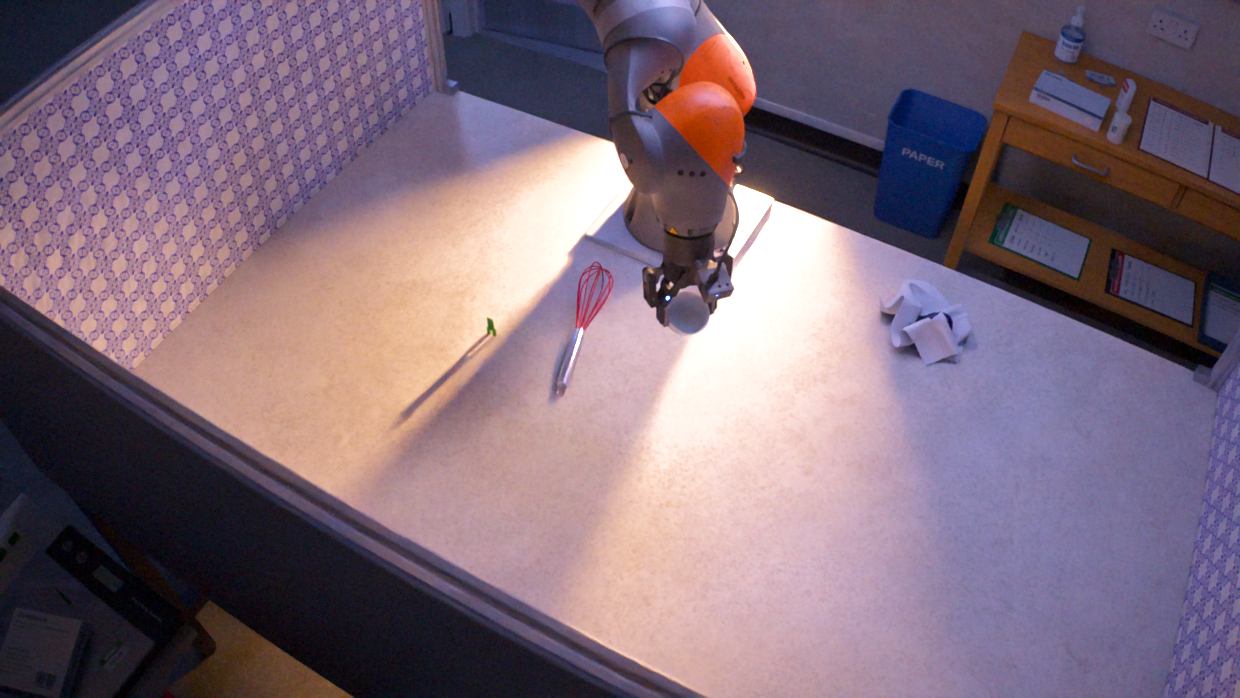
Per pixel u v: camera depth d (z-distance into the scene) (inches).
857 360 70.32
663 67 51.17
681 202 51.06
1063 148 97.99
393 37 82.19
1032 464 64.50
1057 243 117.17
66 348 37.65
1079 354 70.93
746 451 65.20
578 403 67.62
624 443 65.53
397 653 39.58
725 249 51.34
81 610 54.16
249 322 72.08
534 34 155.84
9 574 57.26
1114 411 67.43
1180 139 95.07
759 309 73.39
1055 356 70.78
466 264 76.11
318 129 78.31
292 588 41.44
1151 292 112.06
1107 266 115.04
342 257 76.56
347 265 75.99
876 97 127.50
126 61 57.13
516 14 154.09
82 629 52.38
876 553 60.24
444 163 84.03
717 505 62.51
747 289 74.70
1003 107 98.12
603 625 57.10
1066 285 112.69
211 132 67.17
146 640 53.22
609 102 50.81
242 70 67.41
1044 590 58.29
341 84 78.56
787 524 61.62
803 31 126.04
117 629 53.54
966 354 70.80
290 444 65.02
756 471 64.19
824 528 61.43
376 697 49.77
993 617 57.20
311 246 77.37
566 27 152.42
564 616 57.45
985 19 111.11
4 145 50.82
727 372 69.50
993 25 111.09
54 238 57.36
